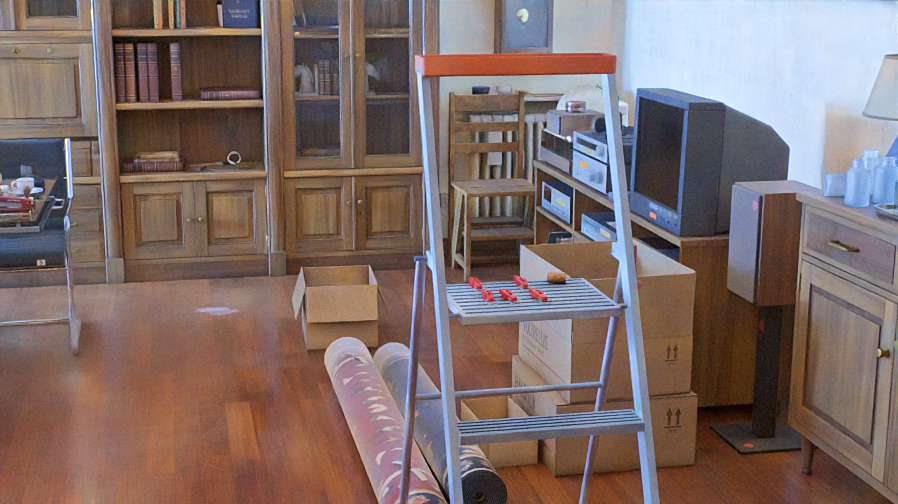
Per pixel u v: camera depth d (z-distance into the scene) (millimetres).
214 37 6564
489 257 6845
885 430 3481
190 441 4293
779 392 4521
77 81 6162
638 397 2651
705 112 4265
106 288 6296
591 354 3938
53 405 4636
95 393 4766
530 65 2698
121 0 6429
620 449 4026
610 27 7014
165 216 6385
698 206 4333
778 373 4264
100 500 3821
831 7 4671
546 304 2666
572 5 6943
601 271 4445
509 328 5632
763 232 4052
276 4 6260
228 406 4632
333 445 4262
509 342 5425
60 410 4585
